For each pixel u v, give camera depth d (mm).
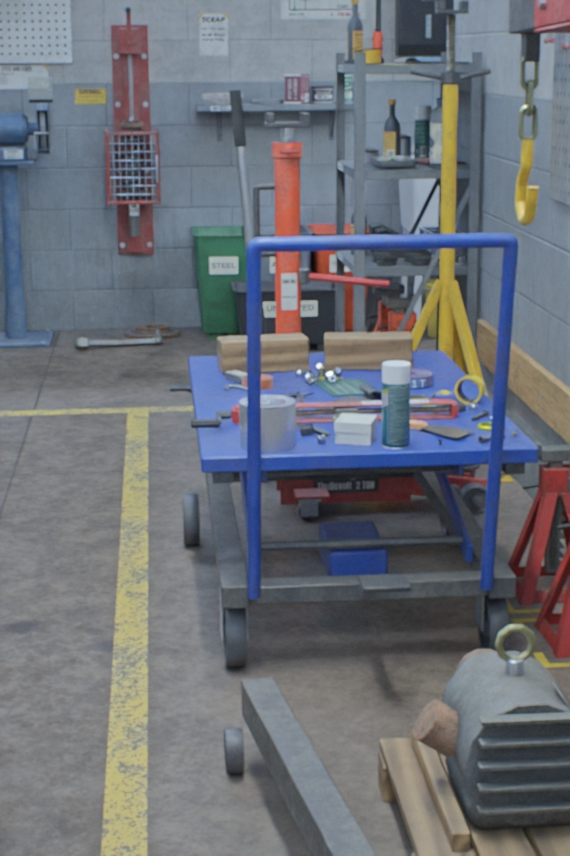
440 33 7463
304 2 7497
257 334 3110
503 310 3138
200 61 7522
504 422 3246
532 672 2652
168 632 3717
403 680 3424
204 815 2824
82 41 7450
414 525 4541
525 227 4790
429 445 3381
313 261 7592
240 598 3388
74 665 3521
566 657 3541
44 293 7726
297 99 7421
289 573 4131
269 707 2876
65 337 7588
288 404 3335
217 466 3300
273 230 7699
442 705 2622
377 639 3663
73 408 6069
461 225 5787
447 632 3704
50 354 7162
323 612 3842
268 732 2769
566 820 2572
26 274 7696
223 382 4042
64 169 7588
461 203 5390
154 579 4092
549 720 2495
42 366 6889
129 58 7384
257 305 3084
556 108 4308
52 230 7655
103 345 7325
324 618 3801
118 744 3115
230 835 2751
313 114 7632
